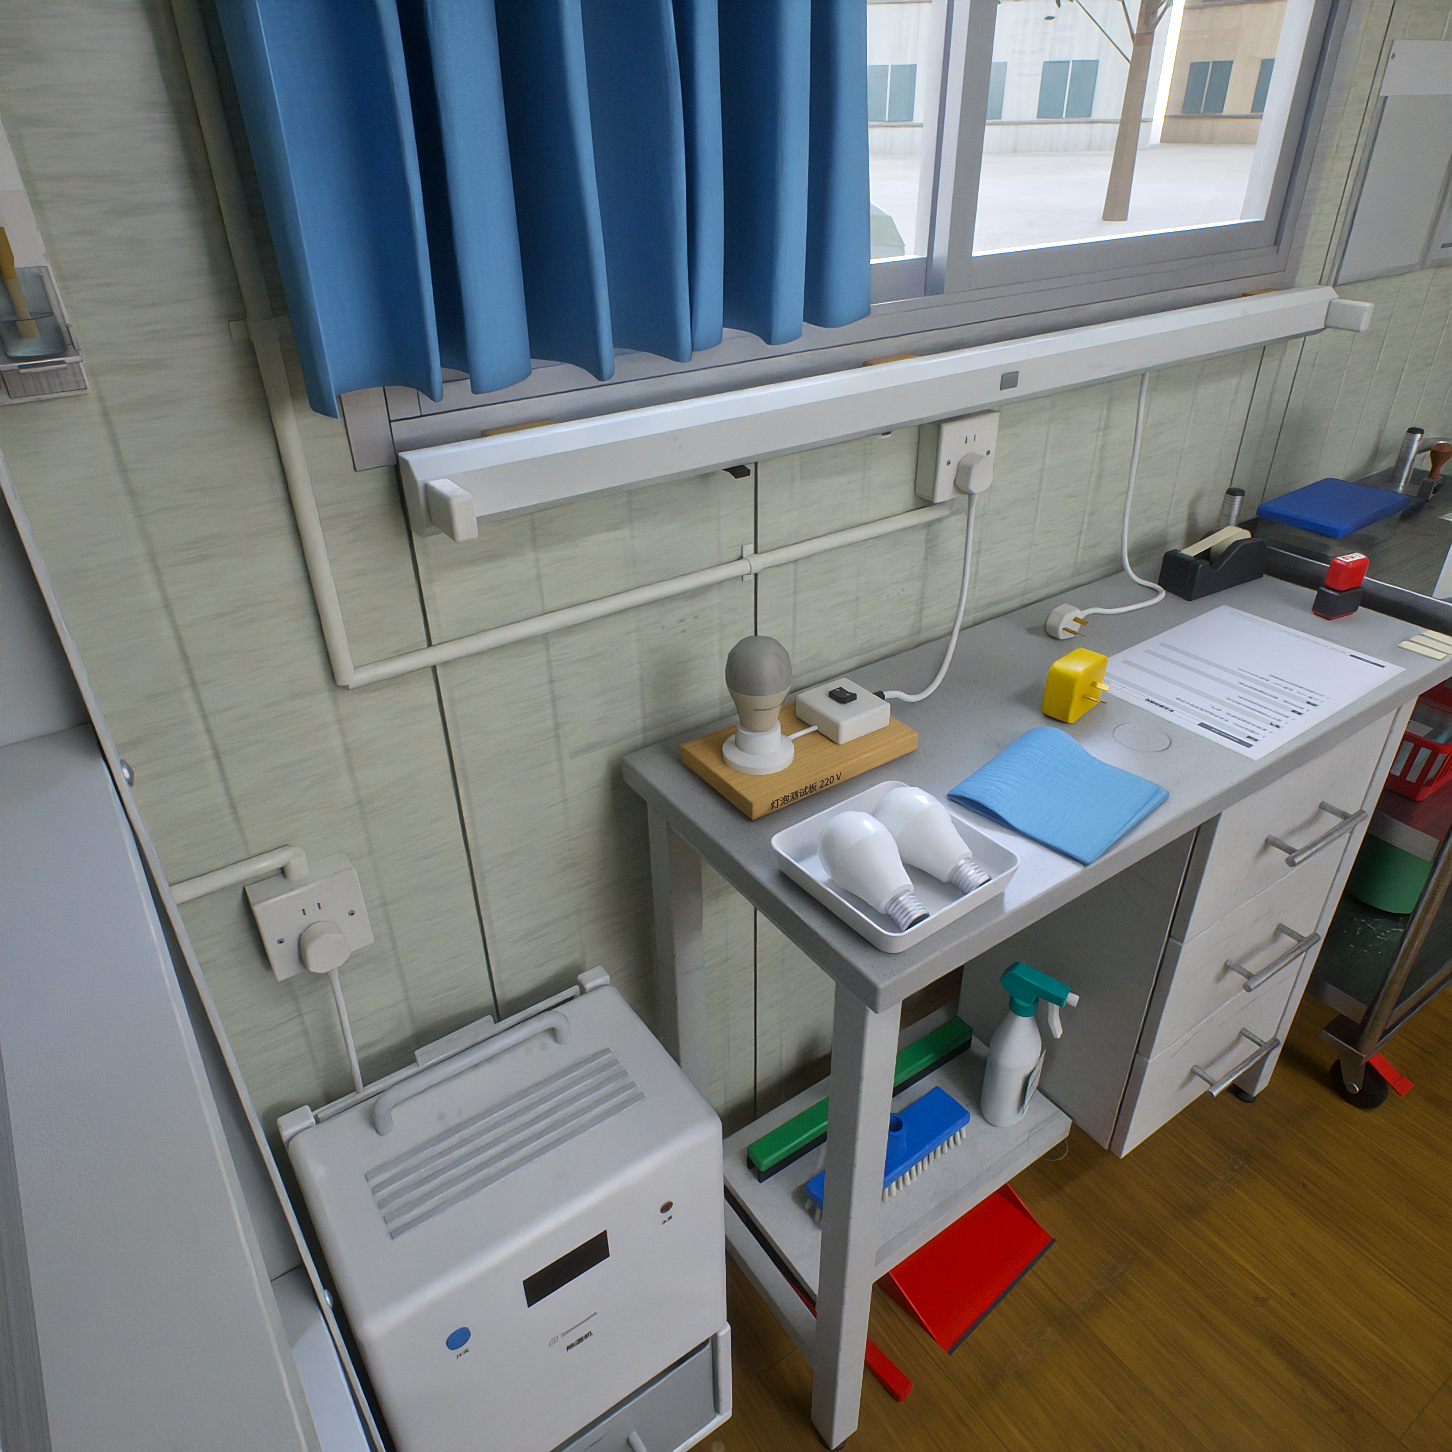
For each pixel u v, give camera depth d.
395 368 0.680
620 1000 1.050
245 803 0.826
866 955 0.762
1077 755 0.964
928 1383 1.247
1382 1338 1.282
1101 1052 1.289
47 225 0.604
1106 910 1.207
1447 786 1.445
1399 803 1.413
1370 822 1.370
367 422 0.753
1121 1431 1.198
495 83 0.606
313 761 0.845
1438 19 1.297
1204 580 1.279
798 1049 1.459
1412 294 1.552
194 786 0.796
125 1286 0.191
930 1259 1.377
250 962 0.891
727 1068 1.378
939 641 1.204
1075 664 1.023
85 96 0.589
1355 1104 1.570
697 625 1.019
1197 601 1.286
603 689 0.986
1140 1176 1.481
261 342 0.680
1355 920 1.644
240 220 0.643
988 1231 1.410
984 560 1.234
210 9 0.605
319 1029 0.963
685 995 1.142
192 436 0.694
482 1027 1.010
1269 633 1.204
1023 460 1.198
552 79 0.617
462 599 0.860
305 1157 0.897
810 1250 1.221
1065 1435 1.196
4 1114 0.219
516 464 0.774
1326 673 1.118
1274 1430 1.196
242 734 0.801
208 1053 0.459
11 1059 0.238
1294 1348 1.274
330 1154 0.899
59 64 0.577
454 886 0.983
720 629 1.040
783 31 0.667
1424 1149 1.510
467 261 0.621
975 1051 1.472
